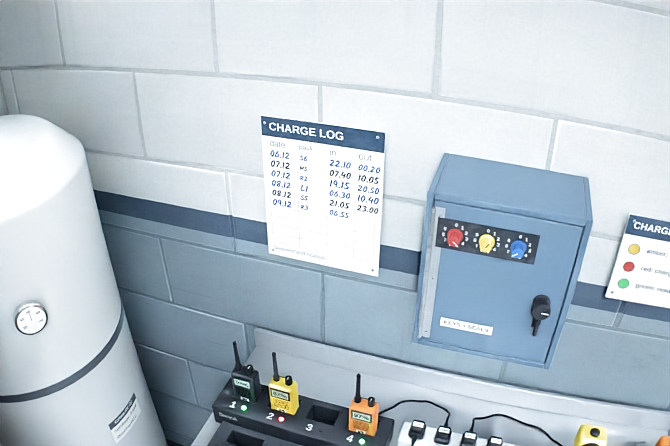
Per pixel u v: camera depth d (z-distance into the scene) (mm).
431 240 980
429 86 1017
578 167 991
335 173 1163
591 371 1213
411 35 978
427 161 1097
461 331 1068
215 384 1720
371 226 1199
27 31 1265
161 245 1480
